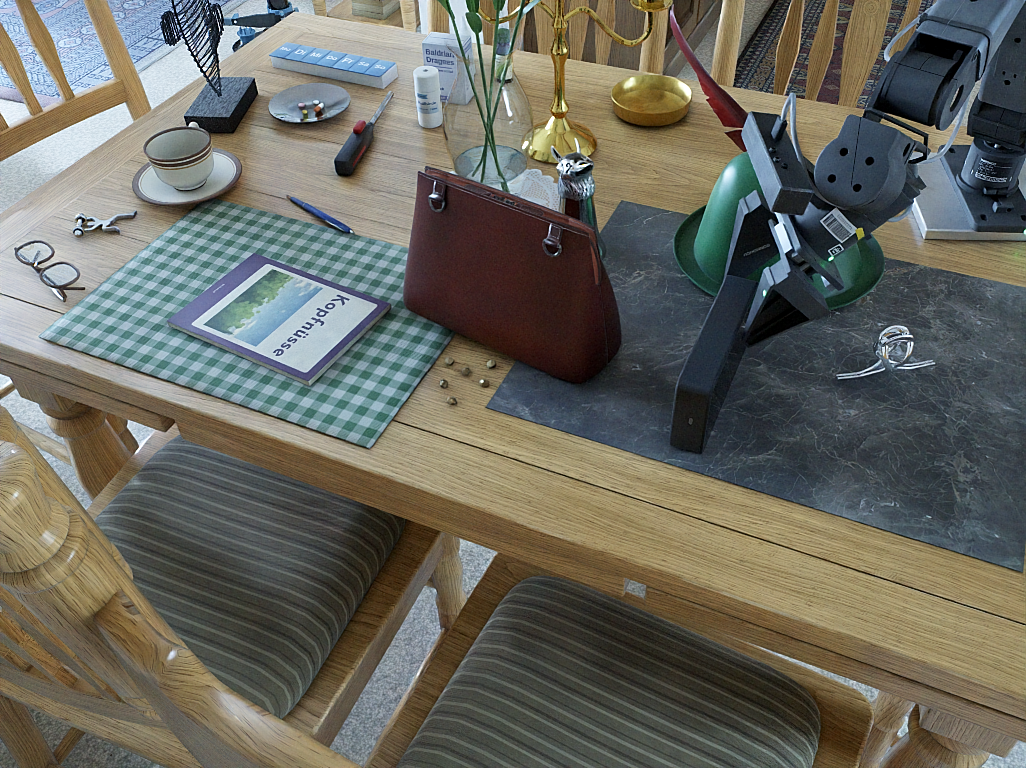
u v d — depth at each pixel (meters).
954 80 0.791
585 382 0.996
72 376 1.051
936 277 1.104
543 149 1.310
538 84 1.481
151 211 1.257
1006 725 0.764
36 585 0.462
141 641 0.476
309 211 1.238
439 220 0.990
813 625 0.785
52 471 0.579
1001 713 0.758
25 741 1.230
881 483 0.887
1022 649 0.762
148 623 0.491
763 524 0.858
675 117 1.363
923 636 0.773
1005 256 1.130
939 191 1.206
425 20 2.895
